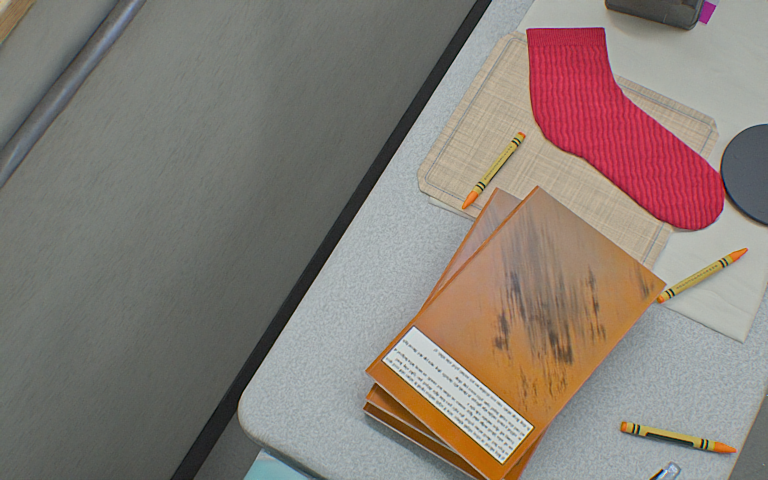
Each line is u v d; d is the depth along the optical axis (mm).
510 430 802
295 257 1676
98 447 1302
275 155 1385
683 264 899
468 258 872
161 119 1051
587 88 959
